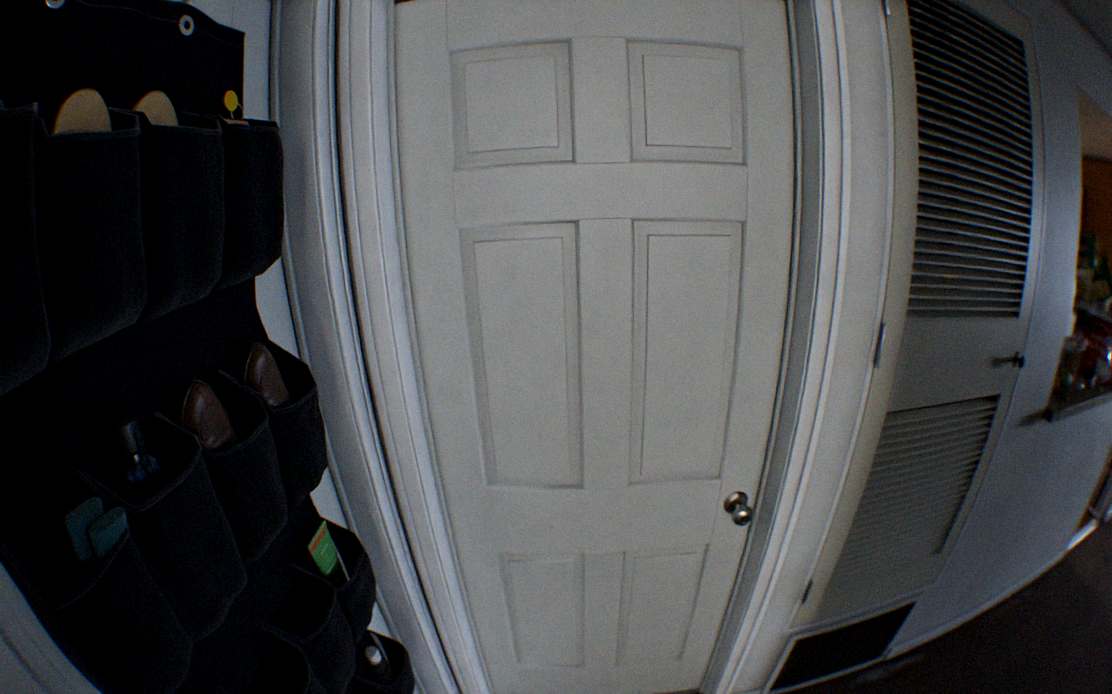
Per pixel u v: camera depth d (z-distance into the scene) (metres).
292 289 0.678
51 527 0.192
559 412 0.925
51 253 0.184
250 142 0.434
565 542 1.042
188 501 0.329
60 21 0.144
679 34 0.676
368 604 0.719
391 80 0.697
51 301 0.193
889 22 0.553
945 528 0.967
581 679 1.262
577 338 0.883
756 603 0.999
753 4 0.643
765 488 0.960
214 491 0.386
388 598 0.932
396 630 0.973
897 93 0.602
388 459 0.876
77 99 0.201
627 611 1.142
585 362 0.886
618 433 0.937
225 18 0.417
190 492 0.333
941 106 0.824
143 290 0.306
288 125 0.597
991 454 0.866
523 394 0.914
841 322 0.757
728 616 1.121
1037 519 0.989
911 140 0.630
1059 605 0.903
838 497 0.893
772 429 0.913
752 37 0.667
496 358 0.889
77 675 0.162
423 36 0.685
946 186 0.967
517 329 0.869
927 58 0.796
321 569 0.653
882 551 0.972
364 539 0.867
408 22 0.674
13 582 0.127
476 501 1.006
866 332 0.762
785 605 1.022
